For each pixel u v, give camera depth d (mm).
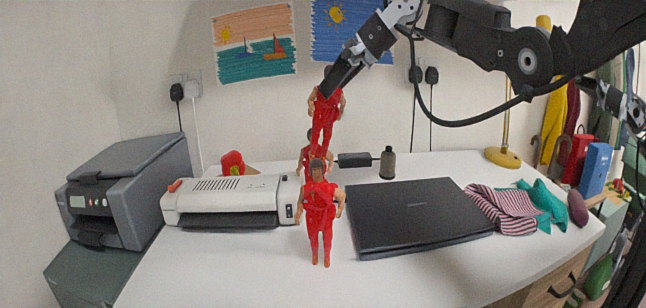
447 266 369
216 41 700
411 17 307
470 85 798
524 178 609
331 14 700
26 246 258
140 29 646
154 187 528
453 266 366
